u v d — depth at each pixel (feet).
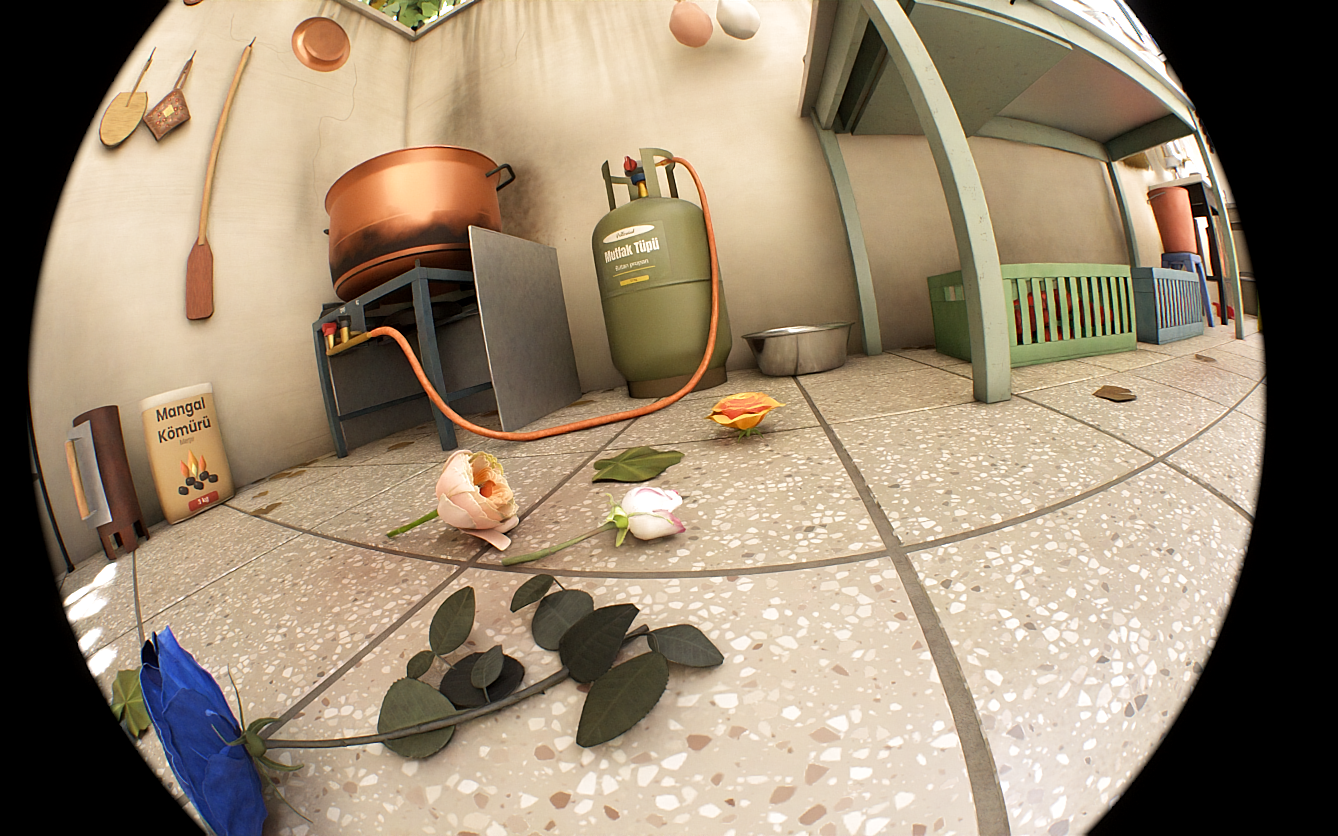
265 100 1.959
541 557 0.897
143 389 1.218
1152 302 1.138
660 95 3.524
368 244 2.302
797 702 0.394
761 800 0.259
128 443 1.016
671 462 1.496
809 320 3.644
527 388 2.959
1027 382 1.421
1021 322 1.693
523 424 2.847
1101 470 0.538
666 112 3.554
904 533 0.701
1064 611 0.300
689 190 3.679
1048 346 1.629
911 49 1.047
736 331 3.840
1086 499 0.491
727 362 3.916
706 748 0.353
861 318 3.302
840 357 2.885
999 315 1.221
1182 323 0.949
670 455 1.555
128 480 0.807
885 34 1.117
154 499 1.215
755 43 3.128
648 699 0.405
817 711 0.368
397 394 3.885
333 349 2.347
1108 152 1.703
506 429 2.639
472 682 0.477
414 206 2.365
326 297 3.347
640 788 0.304
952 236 3.070
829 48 1.935
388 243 2.339
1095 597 0.272
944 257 3.144
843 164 3.003
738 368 3.900
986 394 1.302
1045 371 1.502
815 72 2.331
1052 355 1.625
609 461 1.582
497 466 1.146
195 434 1.510
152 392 1.318
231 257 2.109
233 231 2.078
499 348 2.668
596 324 4.169
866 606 0.537
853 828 0.182
